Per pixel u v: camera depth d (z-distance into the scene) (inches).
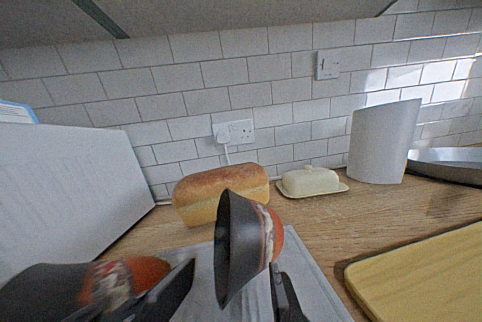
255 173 9.96
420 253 5.49
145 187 13.01
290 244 7.39
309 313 4.53
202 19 11.10
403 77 15.99
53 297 2.93
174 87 13.39
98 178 8.83
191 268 3.53
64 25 9.92
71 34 10.70
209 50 12.86
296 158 17.38
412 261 5.24
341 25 13.61
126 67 12.46
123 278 3.84
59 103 12.63
